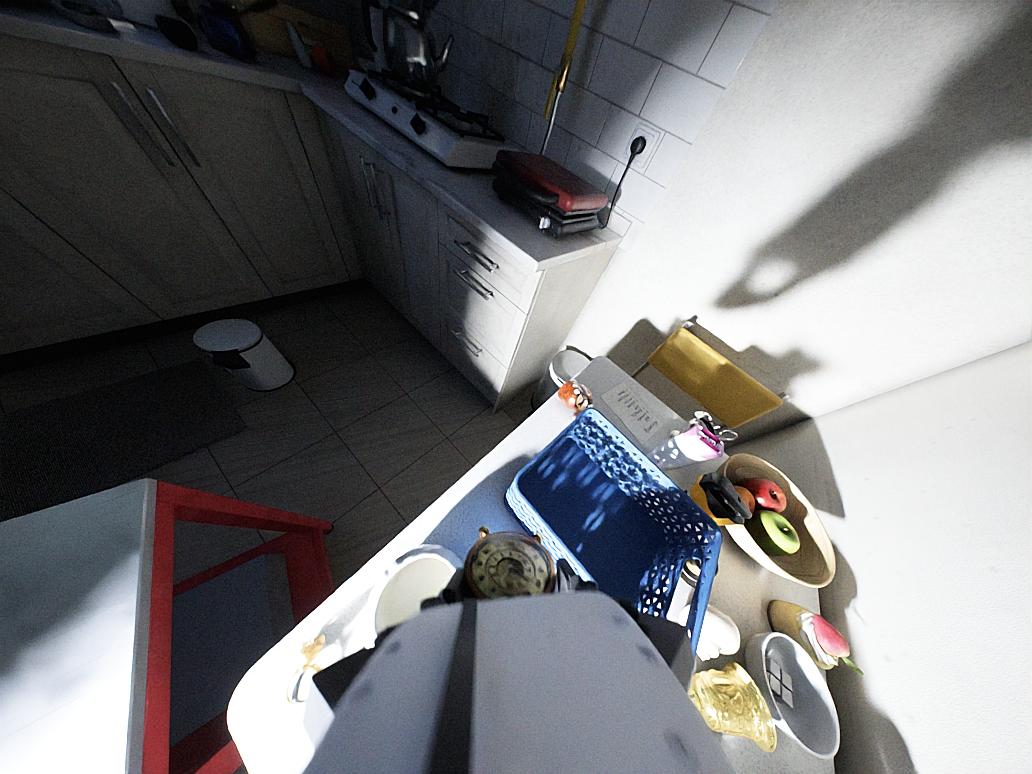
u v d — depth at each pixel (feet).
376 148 2.377
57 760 0.700
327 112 2.588
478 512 1.205
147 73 2.131
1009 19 1.262
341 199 3.673
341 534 2.807
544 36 2.448
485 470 1.331
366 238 3.864
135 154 2.338
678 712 0.175
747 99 1.883
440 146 2.317
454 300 3.113
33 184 2.101
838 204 1.864
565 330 3.918
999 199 1.495
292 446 3.150
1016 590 1.060
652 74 2.125
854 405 2.350
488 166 2.669
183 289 3.137
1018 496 1.233
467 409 4.202
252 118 2.664
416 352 4.567
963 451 1.513
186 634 1.678
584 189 2.171
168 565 1.033
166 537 1.066
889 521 1.545
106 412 2.791
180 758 1.593
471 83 3.126
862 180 1.751
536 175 2.027
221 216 2.958
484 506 1.228
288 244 3.585
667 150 2.304
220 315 3.736
